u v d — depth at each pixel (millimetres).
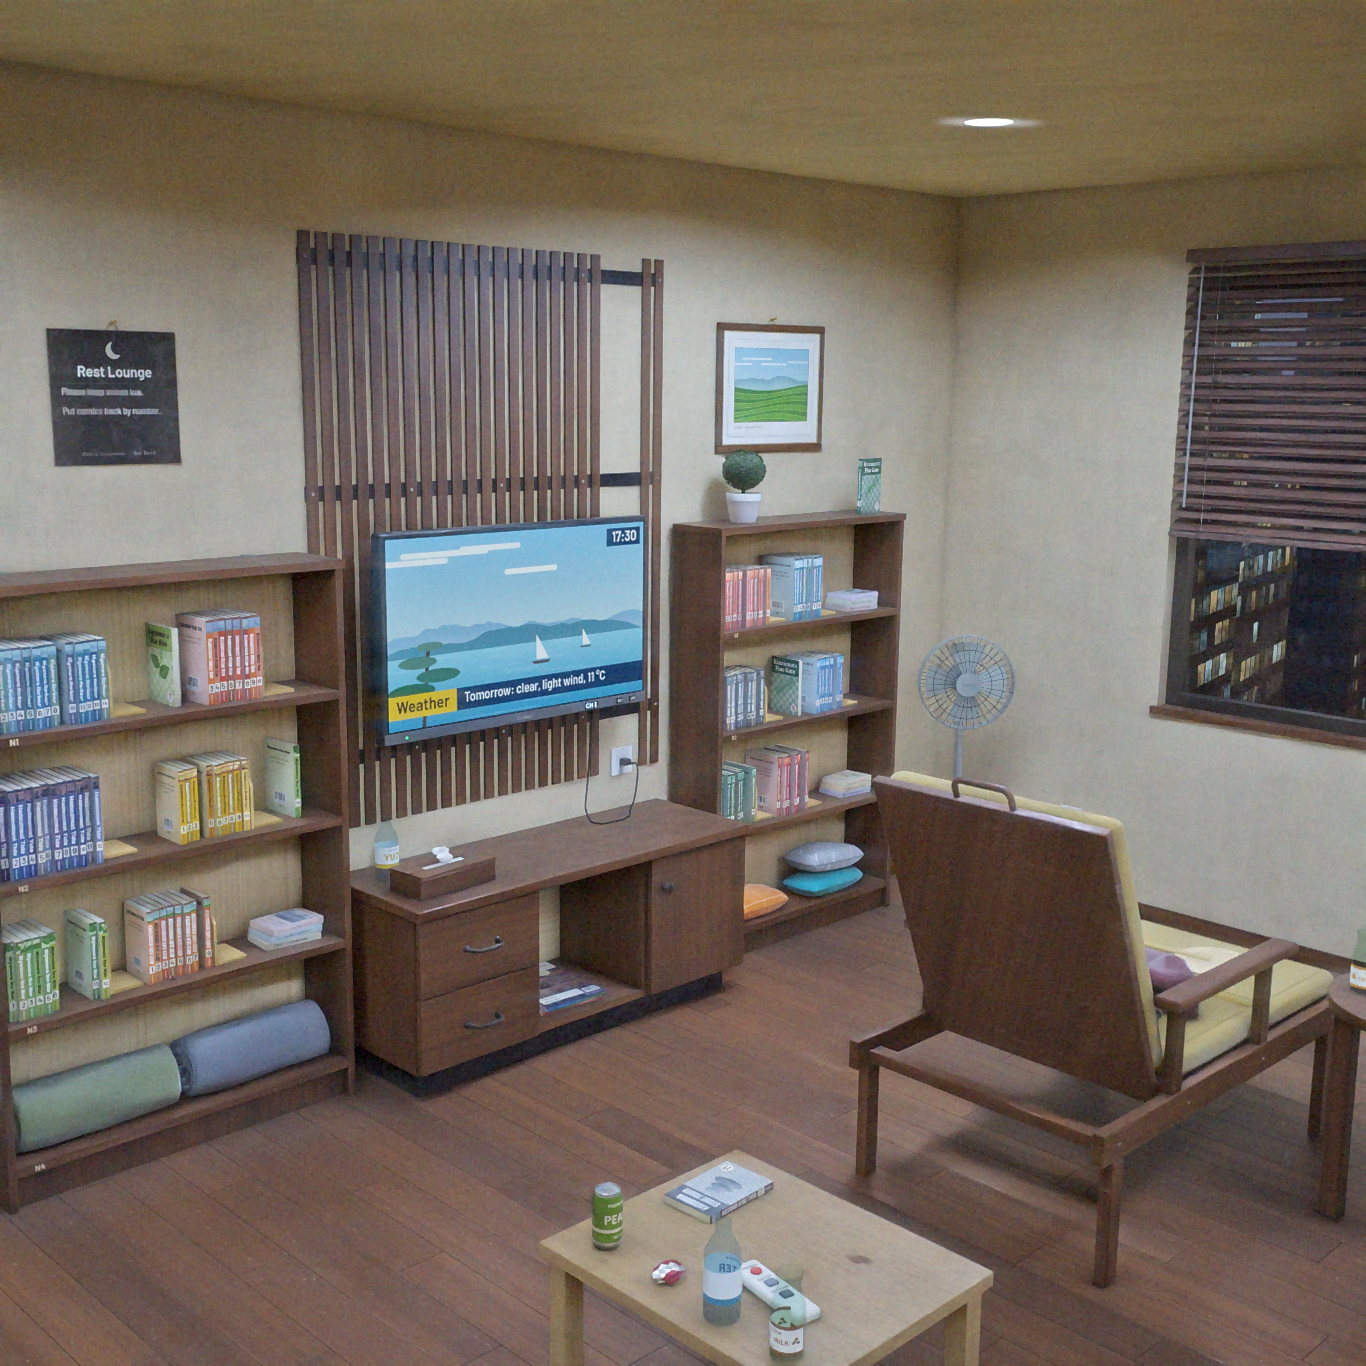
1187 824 5454
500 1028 4259
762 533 5268
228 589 3953
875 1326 2597
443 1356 3094
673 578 5023
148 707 3752
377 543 4155
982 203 5724
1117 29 2963
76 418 3654
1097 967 3380
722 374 5051
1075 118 3982
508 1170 3805
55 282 3586
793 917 5382
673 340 4907
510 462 4528
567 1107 4130
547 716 4631
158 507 3827
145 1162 3823
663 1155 3886
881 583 5538
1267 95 3646
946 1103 4184
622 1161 3854
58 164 3556
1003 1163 3873
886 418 5672
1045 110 3866
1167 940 4254
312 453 4084
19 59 3431
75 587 3476
